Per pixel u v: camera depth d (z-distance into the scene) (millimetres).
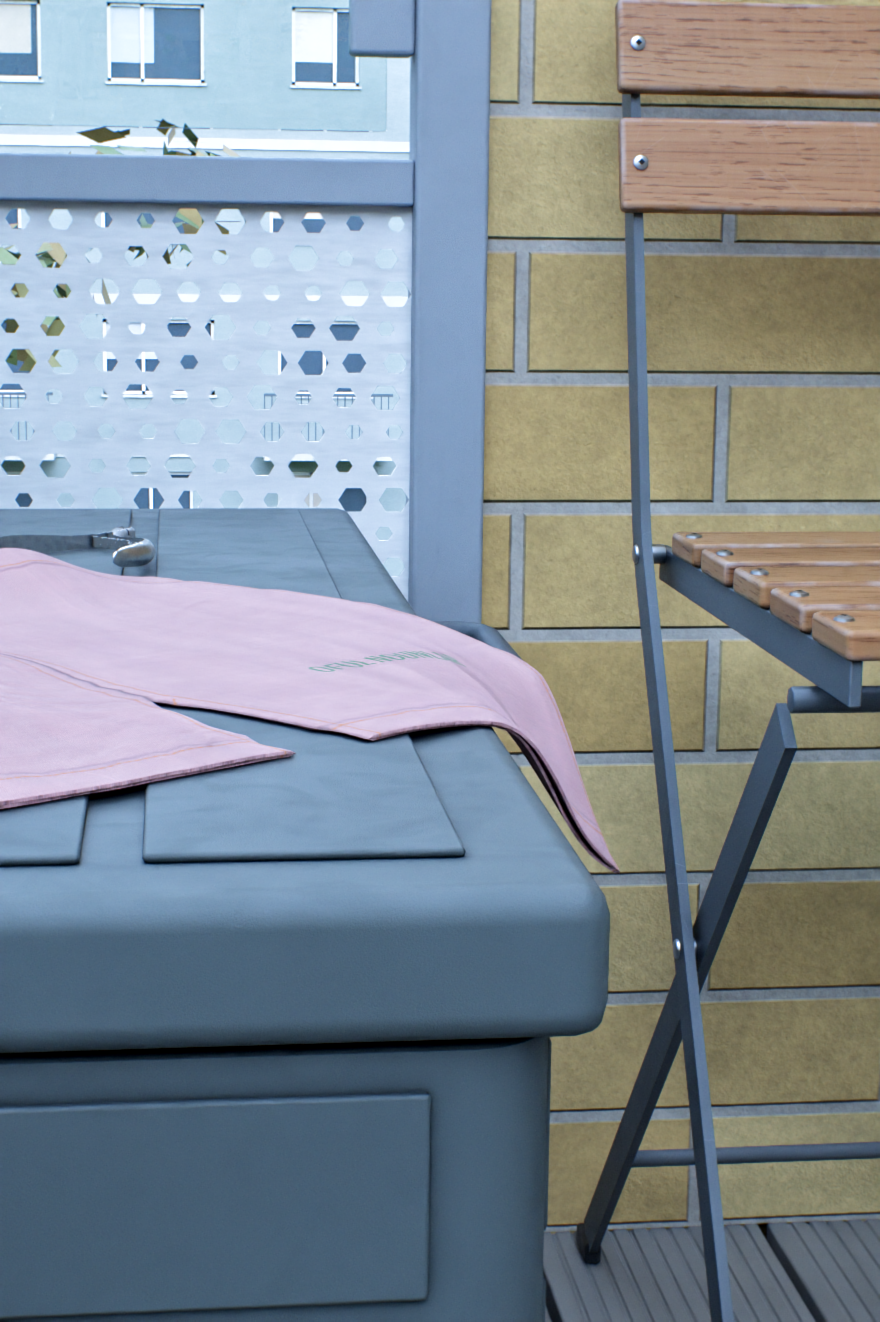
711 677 1308
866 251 1273
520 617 1287
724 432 1282
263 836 513
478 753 613
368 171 1195
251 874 491
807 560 997
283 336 1216
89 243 1195
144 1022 475
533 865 501
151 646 743
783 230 1265
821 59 1131
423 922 479
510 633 1288
